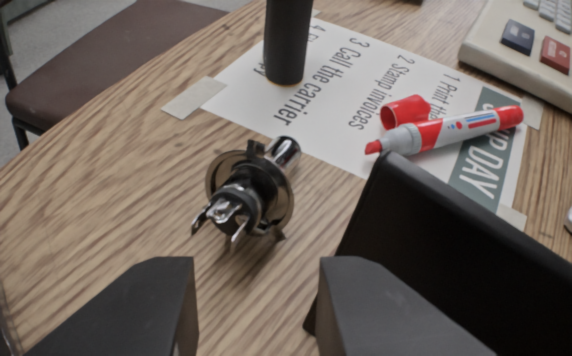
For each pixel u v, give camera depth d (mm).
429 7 427
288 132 275
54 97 673
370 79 323
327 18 382
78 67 733
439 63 352
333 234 227
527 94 338
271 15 275
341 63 333
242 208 193
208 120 276
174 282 109
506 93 334
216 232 221
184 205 231
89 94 684
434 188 141
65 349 81
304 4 264
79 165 241
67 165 240
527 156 285
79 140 255
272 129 275
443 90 324
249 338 186
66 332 86
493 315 139
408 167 146
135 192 233
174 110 279
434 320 96
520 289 131
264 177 207
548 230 242
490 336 142
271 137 270
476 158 277
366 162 264
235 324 190
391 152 150
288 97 298
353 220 160
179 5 910
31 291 186
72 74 718
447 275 145
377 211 154
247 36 348
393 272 157
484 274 138
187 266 117
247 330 188
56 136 255
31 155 243
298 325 192
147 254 208
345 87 312
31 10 1889
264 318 193
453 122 271
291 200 205
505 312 137
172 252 211
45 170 236
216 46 335
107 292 103
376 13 401
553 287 125
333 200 243
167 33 826
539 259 126
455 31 397
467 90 329
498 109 291
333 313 101
